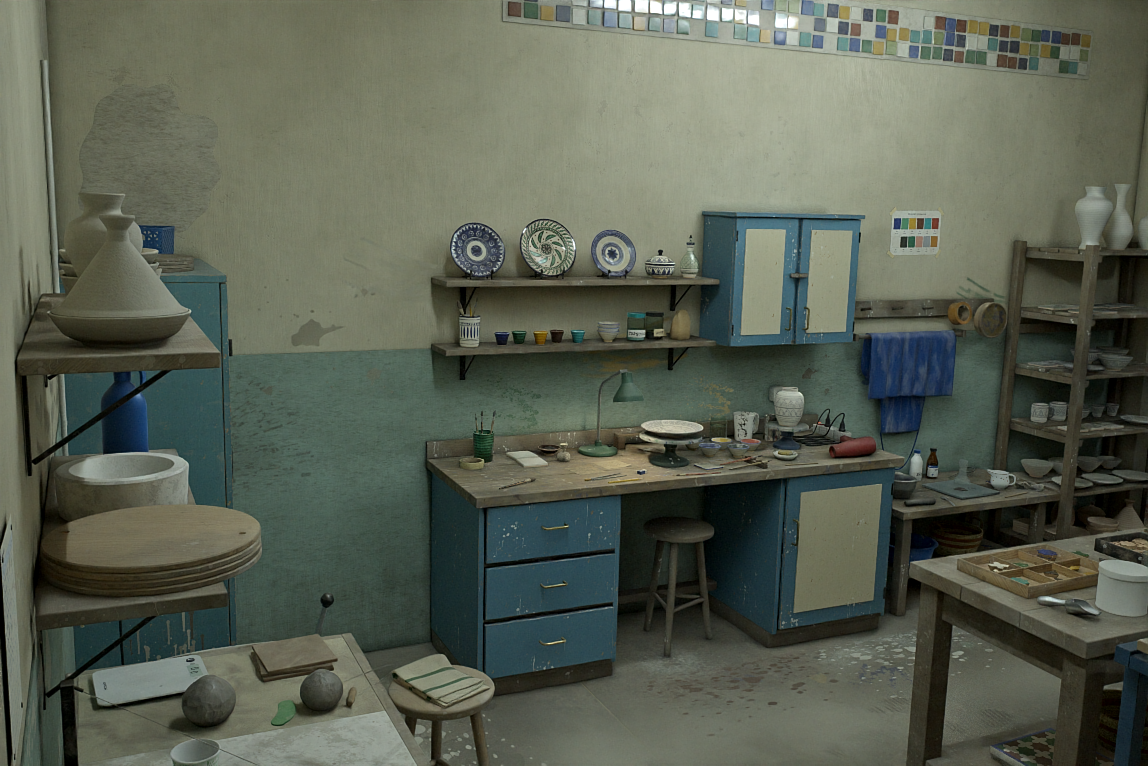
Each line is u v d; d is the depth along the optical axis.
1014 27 5.151
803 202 4.824
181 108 3.696
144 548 1.502
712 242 4.568
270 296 3.922
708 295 4.617
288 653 2.367
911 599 5.037
